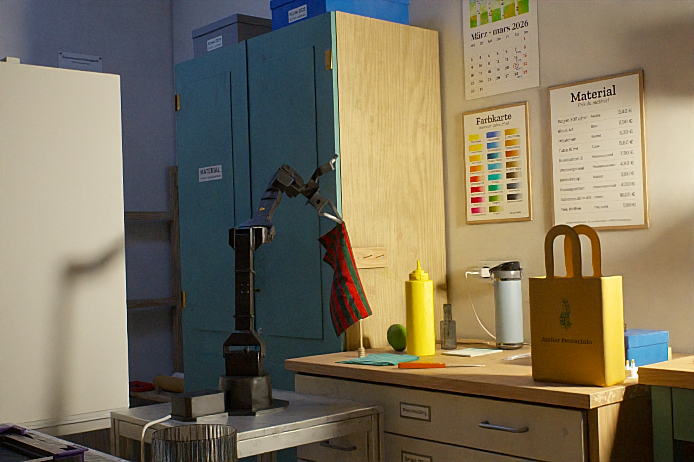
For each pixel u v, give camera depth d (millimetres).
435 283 2997
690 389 1822
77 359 2428
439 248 3016
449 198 3041
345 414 2099
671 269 2438
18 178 2339
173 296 4309
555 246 2720
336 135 2733
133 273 4212
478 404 2027
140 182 4252
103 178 2496
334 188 2733
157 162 4316
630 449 1892
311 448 2481
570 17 2669
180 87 3400
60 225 2409
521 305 2622
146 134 4282
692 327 2394
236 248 2223
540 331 1979
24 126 2354
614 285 1907
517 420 1945
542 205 2754
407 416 2196
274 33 2951
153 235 4288
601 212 2589
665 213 2449
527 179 2786
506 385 1952
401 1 3025
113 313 2502
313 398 2319
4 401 2295
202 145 3282
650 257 2484
